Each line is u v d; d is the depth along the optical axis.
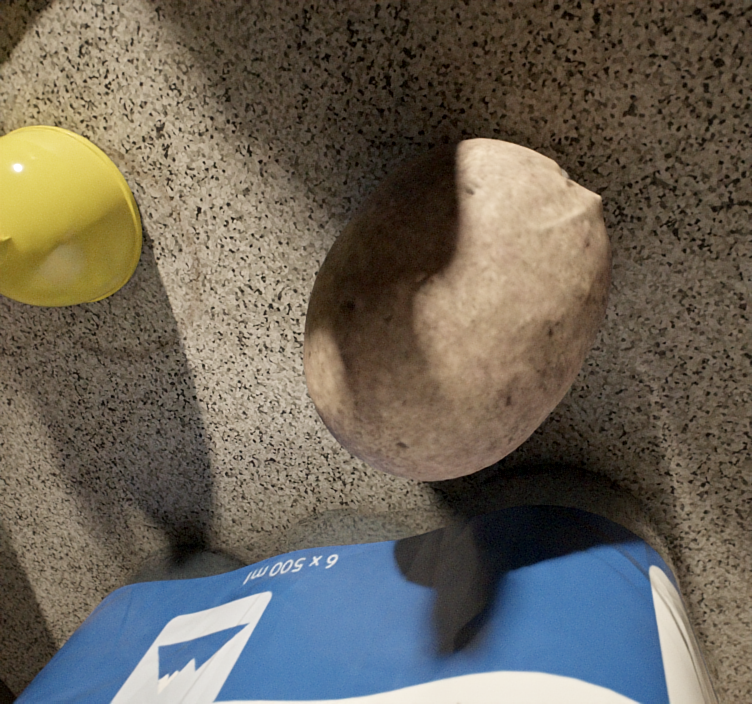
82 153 0.177
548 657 0.122
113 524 0.242
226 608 0.181
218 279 0.190
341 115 0.164
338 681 0.140
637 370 0.171
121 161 0.183
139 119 0.177
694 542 0.187
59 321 0.210
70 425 0.227
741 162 0.147
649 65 0.143
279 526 0.223
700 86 0.143
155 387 0.212
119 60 0.172
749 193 0.149
